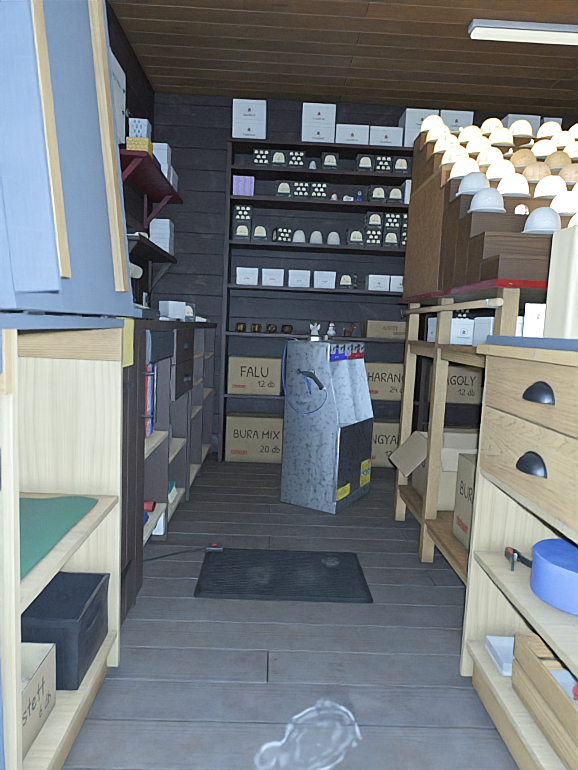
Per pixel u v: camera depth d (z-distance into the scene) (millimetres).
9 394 744
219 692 1315
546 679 1049
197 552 2111
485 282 1482
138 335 1515
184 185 3533
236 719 1228
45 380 1277
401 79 3128
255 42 2790
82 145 988
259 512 2590
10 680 792
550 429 1005
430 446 2058
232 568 1966
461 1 2369
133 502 1536
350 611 1719
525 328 1220
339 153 3414
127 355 1400
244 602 1746
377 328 3434
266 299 3629
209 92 3421
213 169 3525
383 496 2930
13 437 754
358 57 2897
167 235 3375
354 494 2815
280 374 3455
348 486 2732
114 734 1168
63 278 837
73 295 896
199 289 3611
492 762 1138
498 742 1194
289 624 1634
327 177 3398
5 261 685
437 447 2058
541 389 1009
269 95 3426
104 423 1292
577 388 914
